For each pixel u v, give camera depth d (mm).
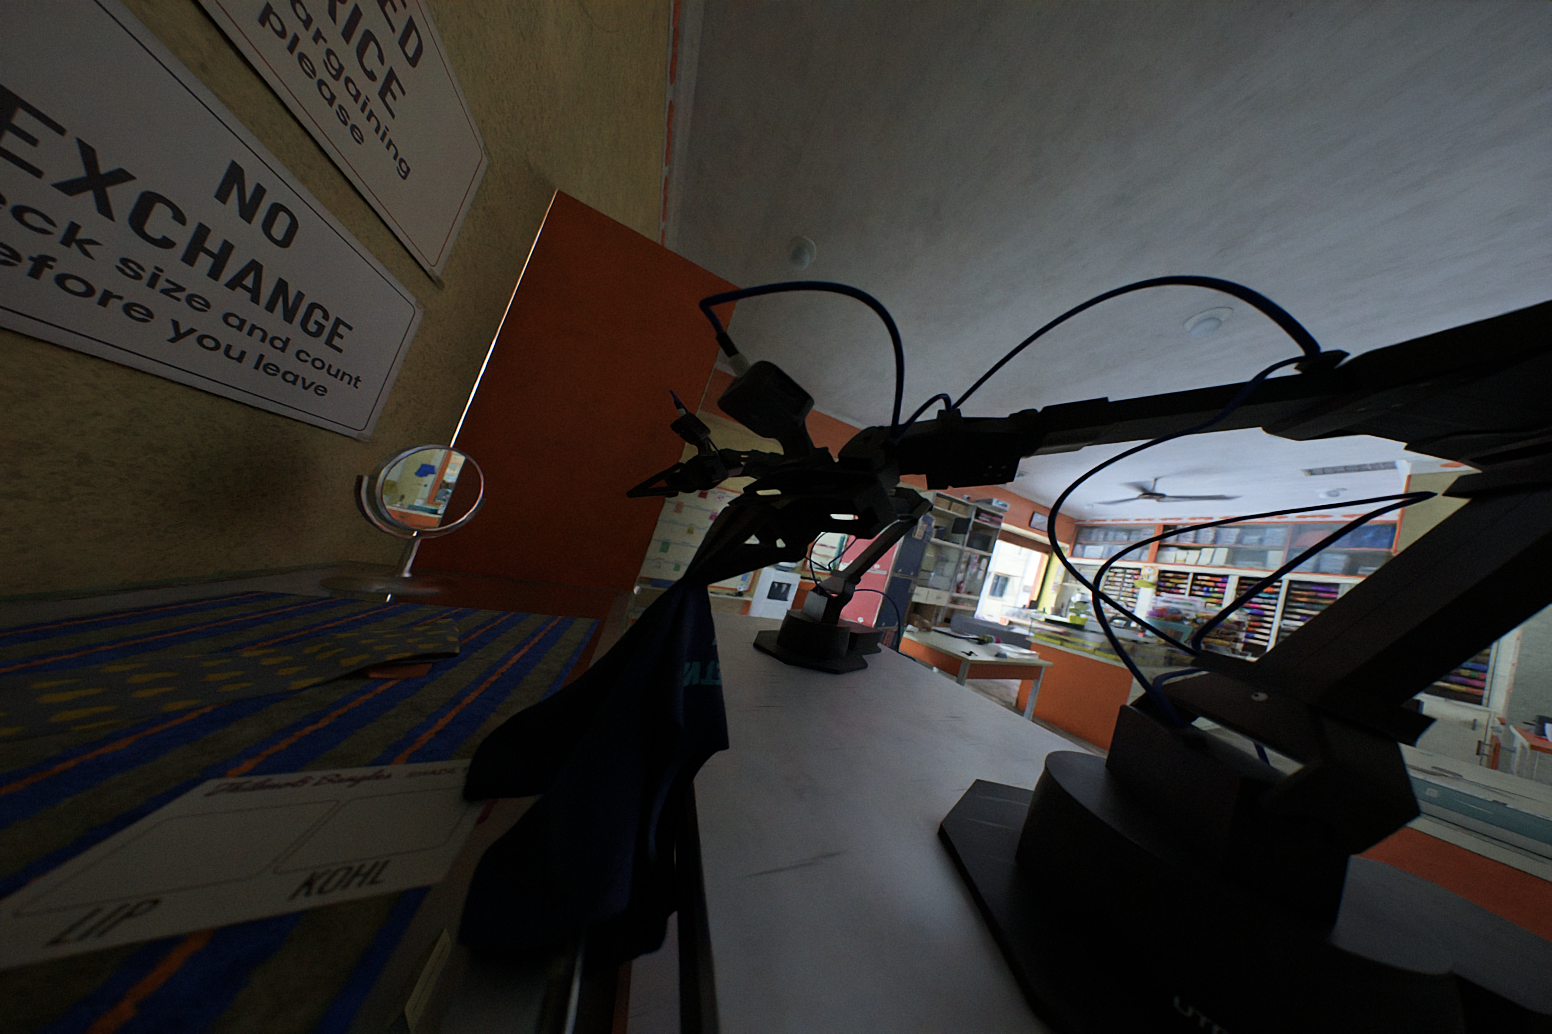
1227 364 1928
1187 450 2928
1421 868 426
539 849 130
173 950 88
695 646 192
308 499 441
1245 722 160
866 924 150
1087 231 1386
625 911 128
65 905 92
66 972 82
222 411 329
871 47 1006
